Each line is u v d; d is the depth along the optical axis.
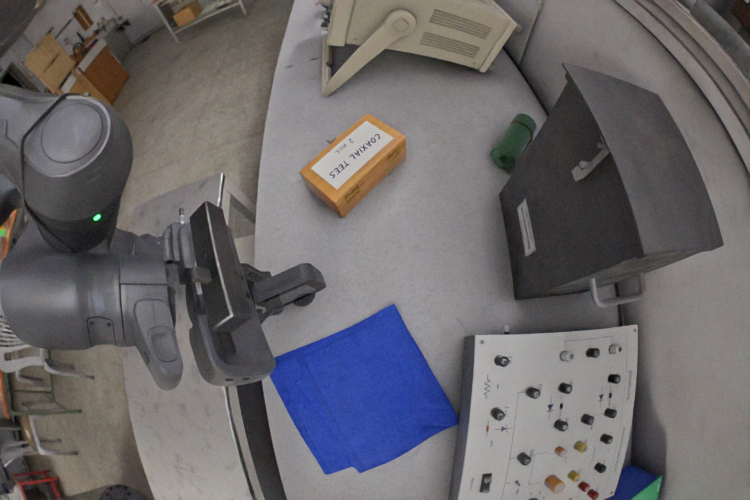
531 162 0.294
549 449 0.229
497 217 0.403
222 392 0.436
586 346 0.266
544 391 0.254
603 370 0.253
